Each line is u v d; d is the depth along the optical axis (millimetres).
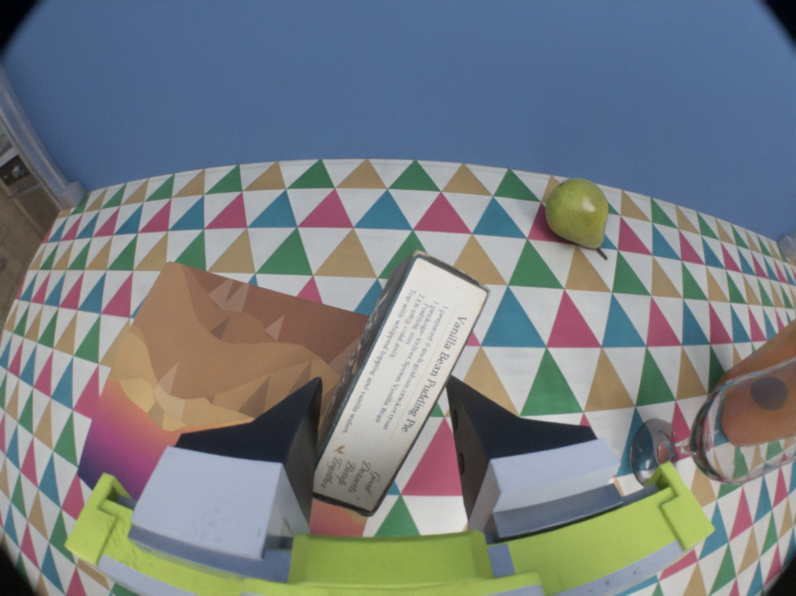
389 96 307
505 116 316
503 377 252
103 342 254
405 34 242
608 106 276
